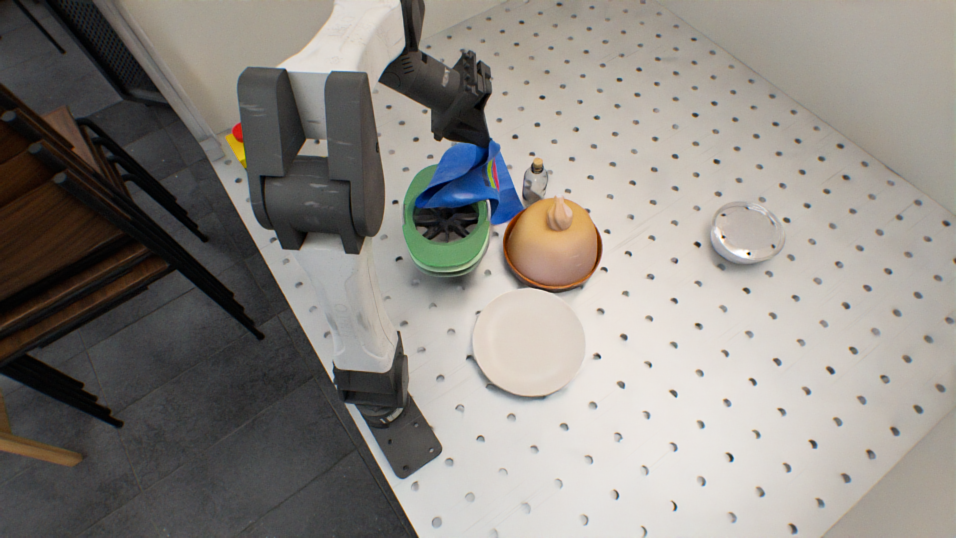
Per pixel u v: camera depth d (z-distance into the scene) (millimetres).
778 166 870
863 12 776
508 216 826
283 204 376
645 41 1029
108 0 667
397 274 787
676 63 996
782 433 662
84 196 897
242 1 786
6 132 825
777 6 880
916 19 725
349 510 1355
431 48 1033
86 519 1358
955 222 809
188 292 1676
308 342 1584
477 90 595
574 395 692
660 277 774
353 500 1366
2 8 2422
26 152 831
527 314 742
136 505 1372
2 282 937
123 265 1177
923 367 700
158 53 764
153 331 1612
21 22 2368
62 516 1363
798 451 651
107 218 972
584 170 875
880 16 760
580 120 931
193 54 802
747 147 892
